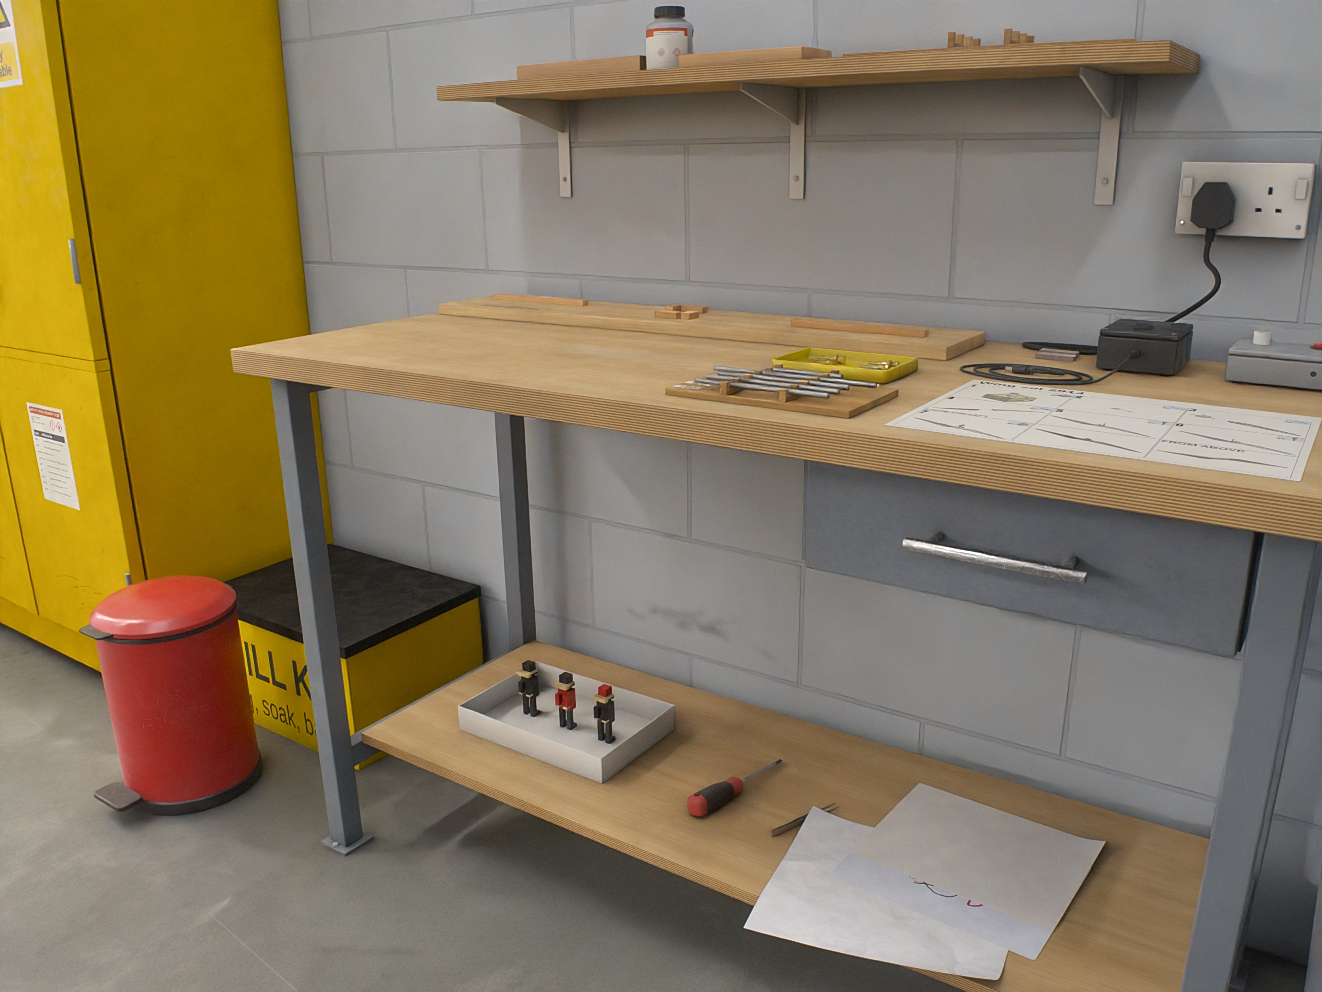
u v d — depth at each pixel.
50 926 1.609
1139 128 1.334
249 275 2.214
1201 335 1.358
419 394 1.338
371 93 2.074
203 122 2.069
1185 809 1.530
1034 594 0.996
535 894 1.686
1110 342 1.269
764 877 1.409
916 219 1.532
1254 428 1.006
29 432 2.202
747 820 1.533
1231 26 1.246
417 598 2.173
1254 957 1.506
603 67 1.614
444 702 1.883
